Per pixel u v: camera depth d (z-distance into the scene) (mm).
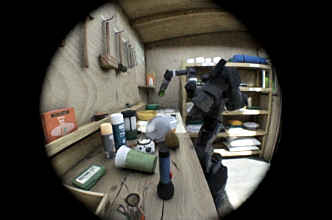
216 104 899
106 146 475
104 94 705
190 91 1107
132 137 697
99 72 647
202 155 969
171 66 1894
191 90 1075
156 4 956
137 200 213
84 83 524
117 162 393
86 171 365
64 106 408
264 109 1655
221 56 1772
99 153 540
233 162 1665
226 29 1604
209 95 485
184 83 1553
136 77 1426
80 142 481
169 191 282
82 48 491
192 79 1186
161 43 1832
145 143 508
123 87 1000
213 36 1718
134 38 1331
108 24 633
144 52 1870
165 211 251
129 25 1143
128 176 383
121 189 324
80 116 499
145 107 1798
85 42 468
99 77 649
